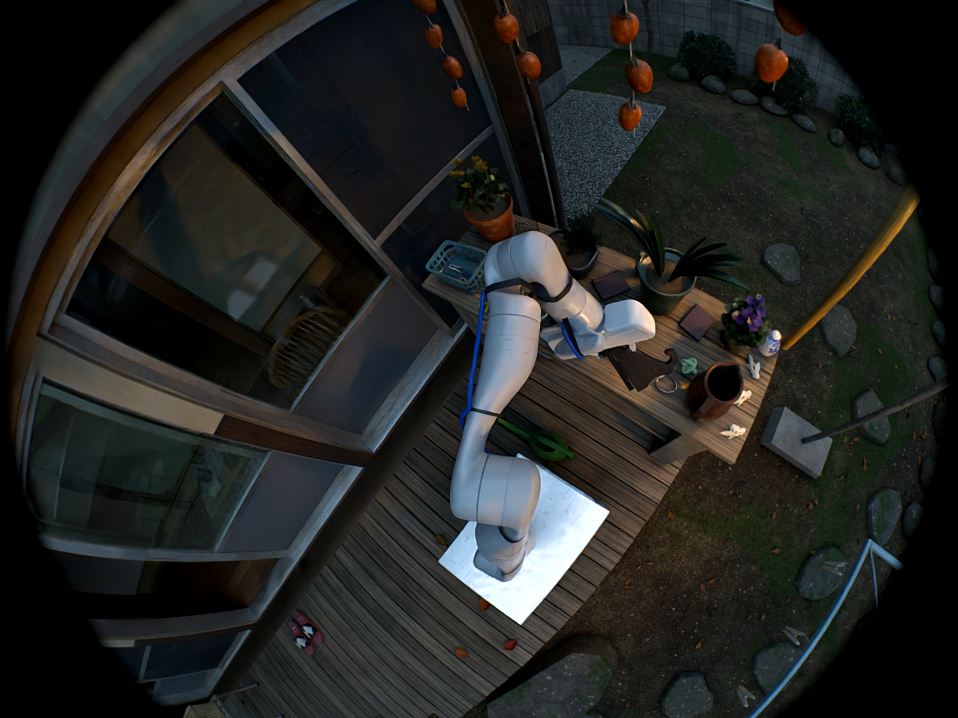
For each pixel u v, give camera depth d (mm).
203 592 1981
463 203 1043
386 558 1695
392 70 891
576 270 1019
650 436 1528
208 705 1019
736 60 2580
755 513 1438
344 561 1756
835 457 1322
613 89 3196
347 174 1029
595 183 2659
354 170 1040
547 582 886
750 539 1391
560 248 1088
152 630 979
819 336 1607
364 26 710
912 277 1291
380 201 1200
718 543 1460
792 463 1432
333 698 1382
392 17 744
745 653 1092
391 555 1694
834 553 1076
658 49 3260
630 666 1324
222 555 1348
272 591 1806
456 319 2012
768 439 1508
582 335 525
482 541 509
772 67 251
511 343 411
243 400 1180
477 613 1454
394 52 850
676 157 2517
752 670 1010
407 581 1611
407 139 1122
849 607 870
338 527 1853
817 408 1479
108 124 282
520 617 862
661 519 1637
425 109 1096
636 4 2725
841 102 1667
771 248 1895
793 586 1150
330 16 617
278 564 1874
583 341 516
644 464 1489
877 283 1472
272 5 439
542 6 2208
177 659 1172
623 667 1335
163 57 350
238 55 510
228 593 1905
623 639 1417
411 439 1925
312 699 1400
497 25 485
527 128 1338
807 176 1989
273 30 526
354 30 699
